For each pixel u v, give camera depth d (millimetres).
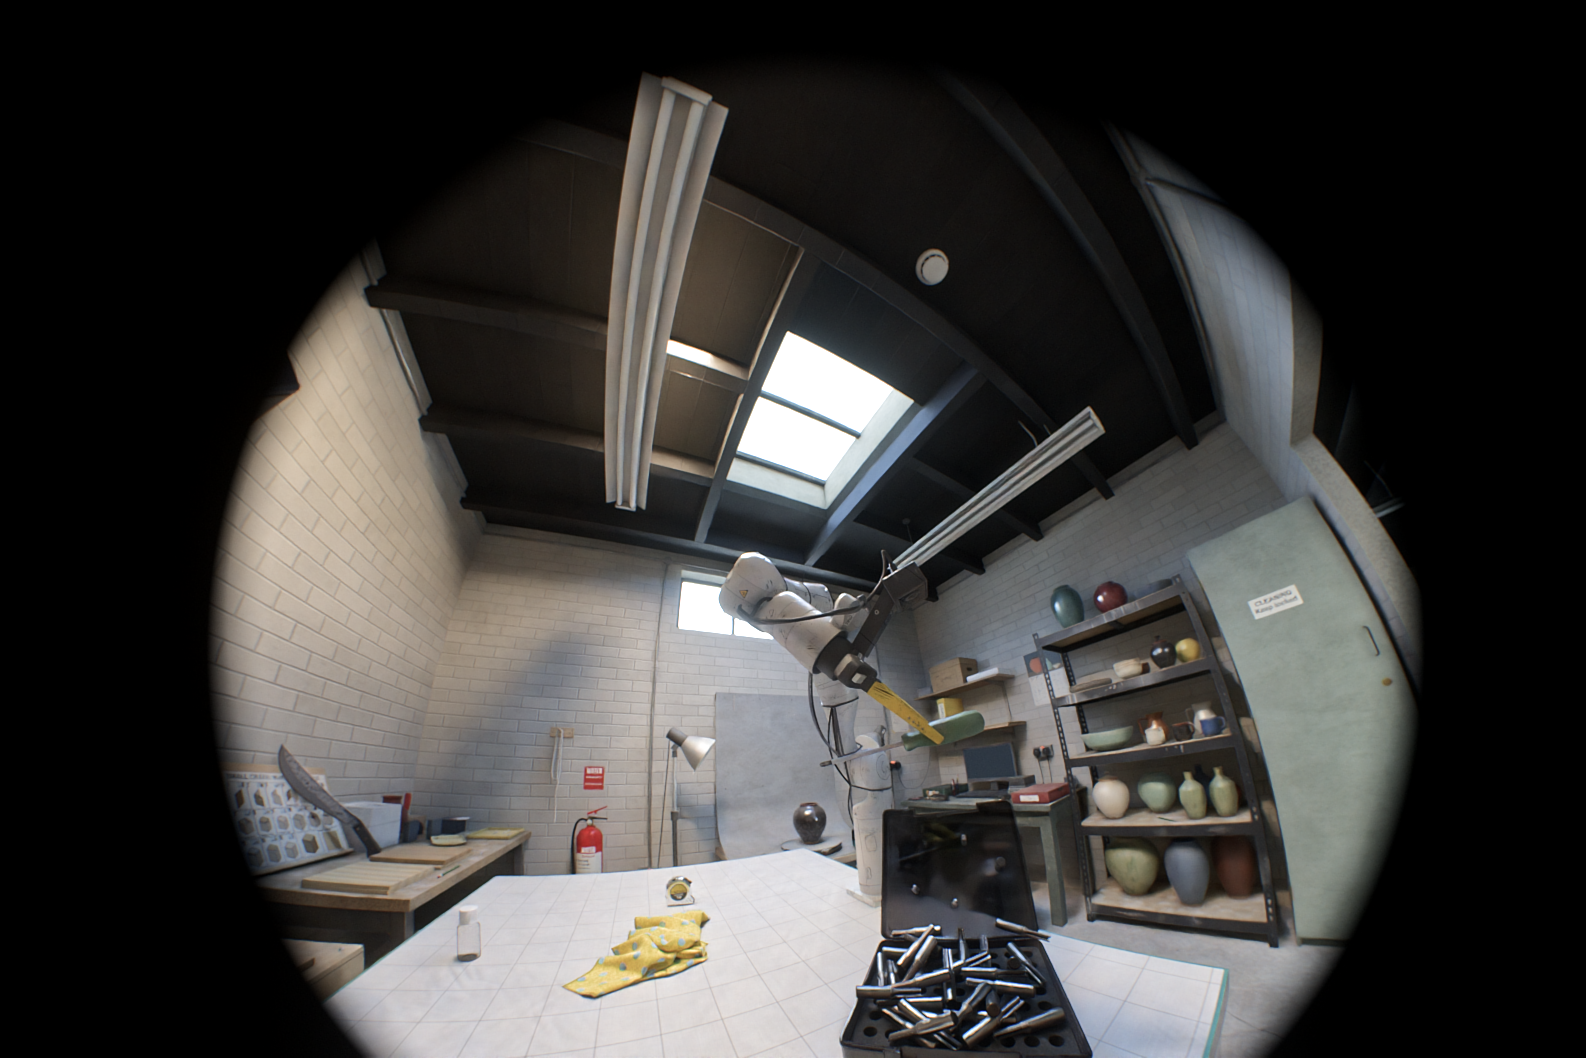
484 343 902
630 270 665
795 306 942
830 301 1024
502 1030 223
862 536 2523
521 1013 256
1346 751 643
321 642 708
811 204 713
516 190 505
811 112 476
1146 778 1455
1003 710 2577
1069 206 579
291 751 579
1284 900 854
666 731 2064
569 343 1014
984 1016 216
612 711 1938
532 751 1633
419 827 1080
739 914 609
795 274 840
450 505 1397
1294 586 844
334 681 773
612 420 1115
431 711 1402
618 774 1835
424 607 1318
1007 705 2538
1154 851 1320
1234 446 1208
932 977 268
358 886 467
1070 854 1907
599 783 1762
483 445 1329
